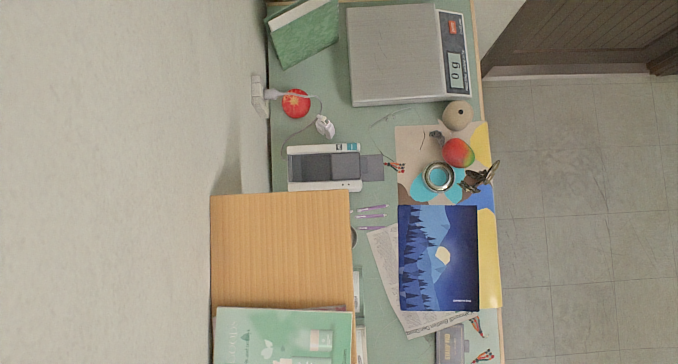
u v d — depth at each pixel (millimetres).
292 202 672
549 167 2047
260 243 665
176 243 535
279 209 671
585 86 2090
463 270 1207
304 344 625
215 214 670
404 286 1203
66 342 308
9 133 262
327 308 640
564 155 2053
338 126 1257
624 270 1991
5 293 253
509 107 2080
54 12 310
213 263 662
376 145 1250
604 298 1977
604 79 2094
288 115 1216
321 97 1267
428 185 1210
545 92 2088
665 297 1975
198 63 655
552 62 2066
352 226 1225
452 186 1234
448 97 1218
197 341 592
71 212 325
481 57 1837
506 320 1971
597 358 1947
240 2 980
